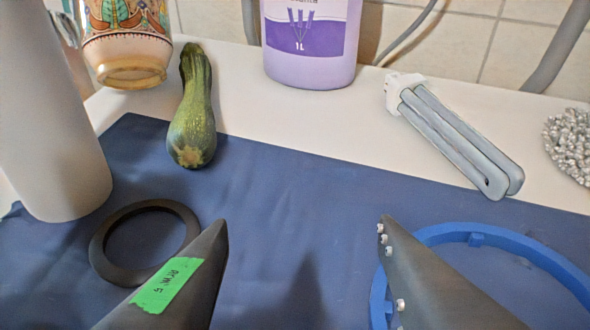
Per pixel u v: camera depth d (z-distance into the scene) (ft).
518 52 1.549
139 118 1.318
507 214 1.035
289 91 1.444
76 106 0.897
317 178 1.125
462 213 1.038
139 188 1.093
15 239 0.970
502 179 1.006
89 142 0.954
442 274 0.376
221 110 1.358
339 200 1.067
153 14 1.282
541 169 1.162
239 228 0.998
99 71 1.266
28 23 0.744
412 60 1.701
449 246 0.963
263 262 0.928
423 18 1.465
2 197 1.070
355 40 1.353
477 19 1.523
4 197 1.070
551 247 0.957
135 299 0.347
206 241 0.450
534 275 0.907
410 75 1.306
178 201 1.060
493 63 1.604
